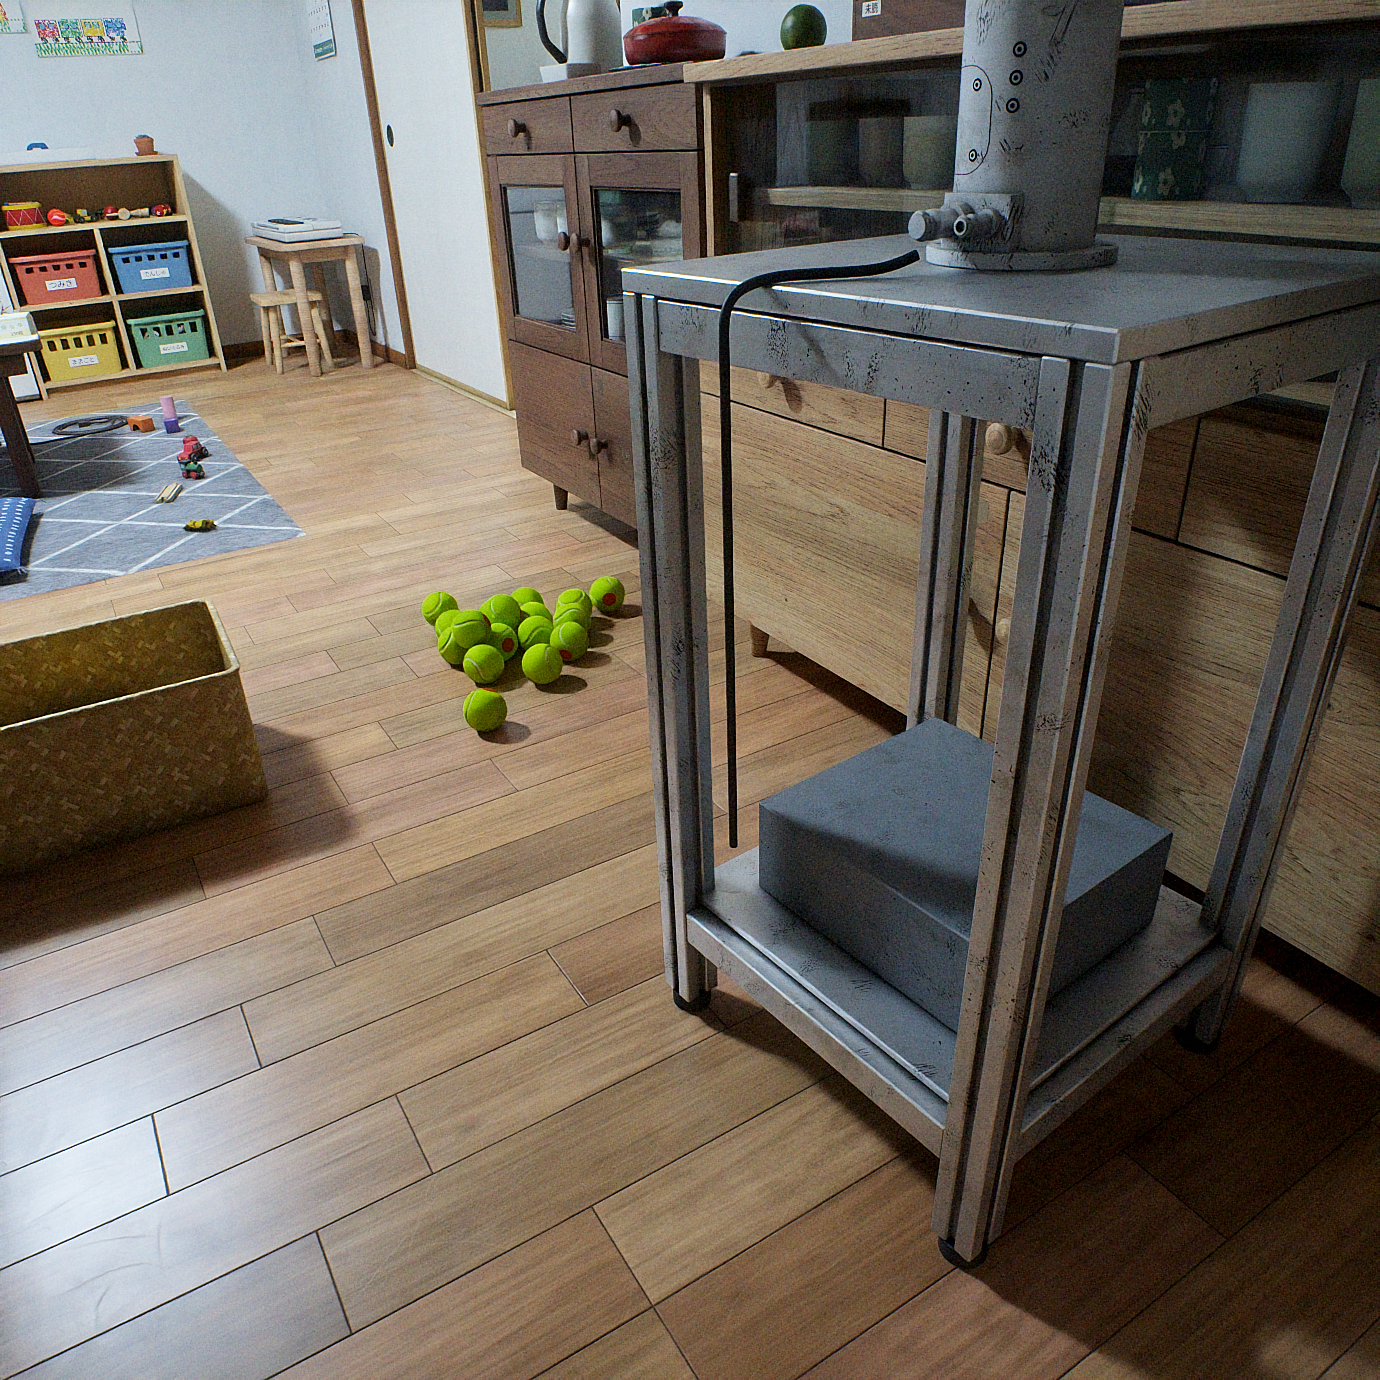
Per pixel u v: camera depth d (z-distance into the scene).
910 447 1.223
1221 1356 0.746
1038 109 0.619
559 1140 0.942
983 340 0.522
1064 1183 0.880
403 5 3.250
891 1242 0.841
